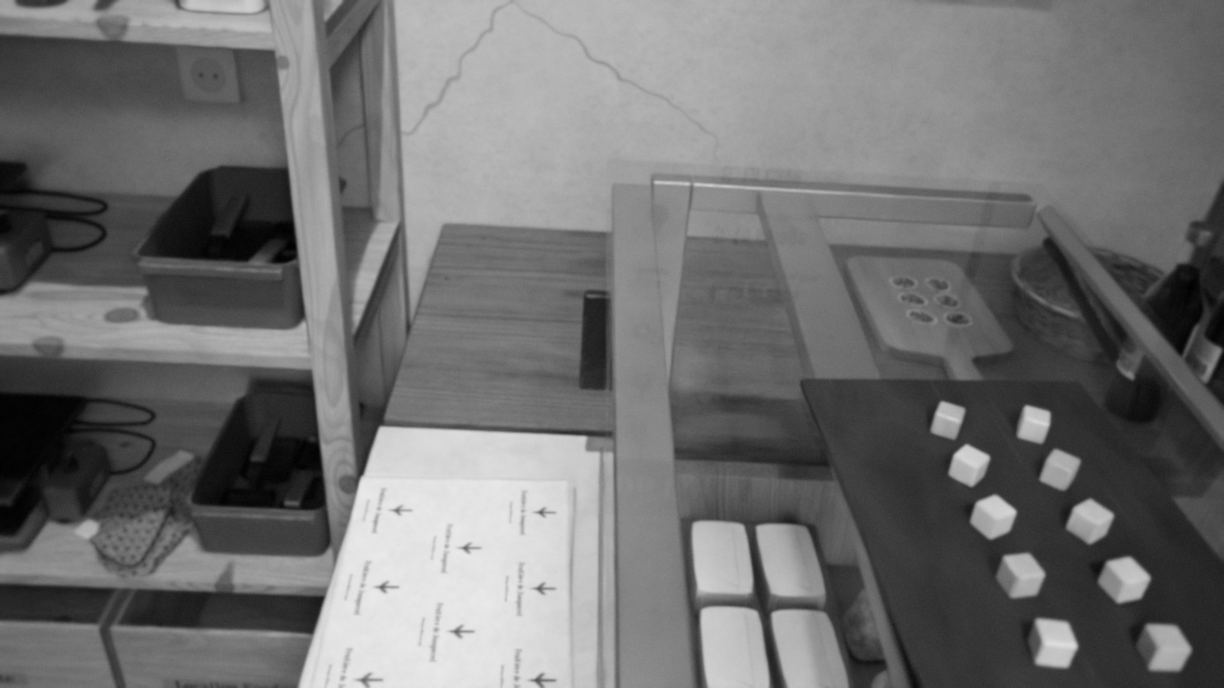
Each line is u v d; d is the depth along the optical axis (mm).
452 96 1547
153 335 1287
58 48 1506
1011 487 607
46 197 1593
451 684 870
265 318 1302
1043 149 1597
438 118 1566
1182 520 592
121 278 1400
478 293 1466
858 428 648
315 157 1128
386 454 1150
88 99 1547
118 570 1481
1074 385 706
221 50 1499
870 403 672
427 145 1589
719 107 1558
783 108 1559
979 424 660
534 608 947
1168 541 575
